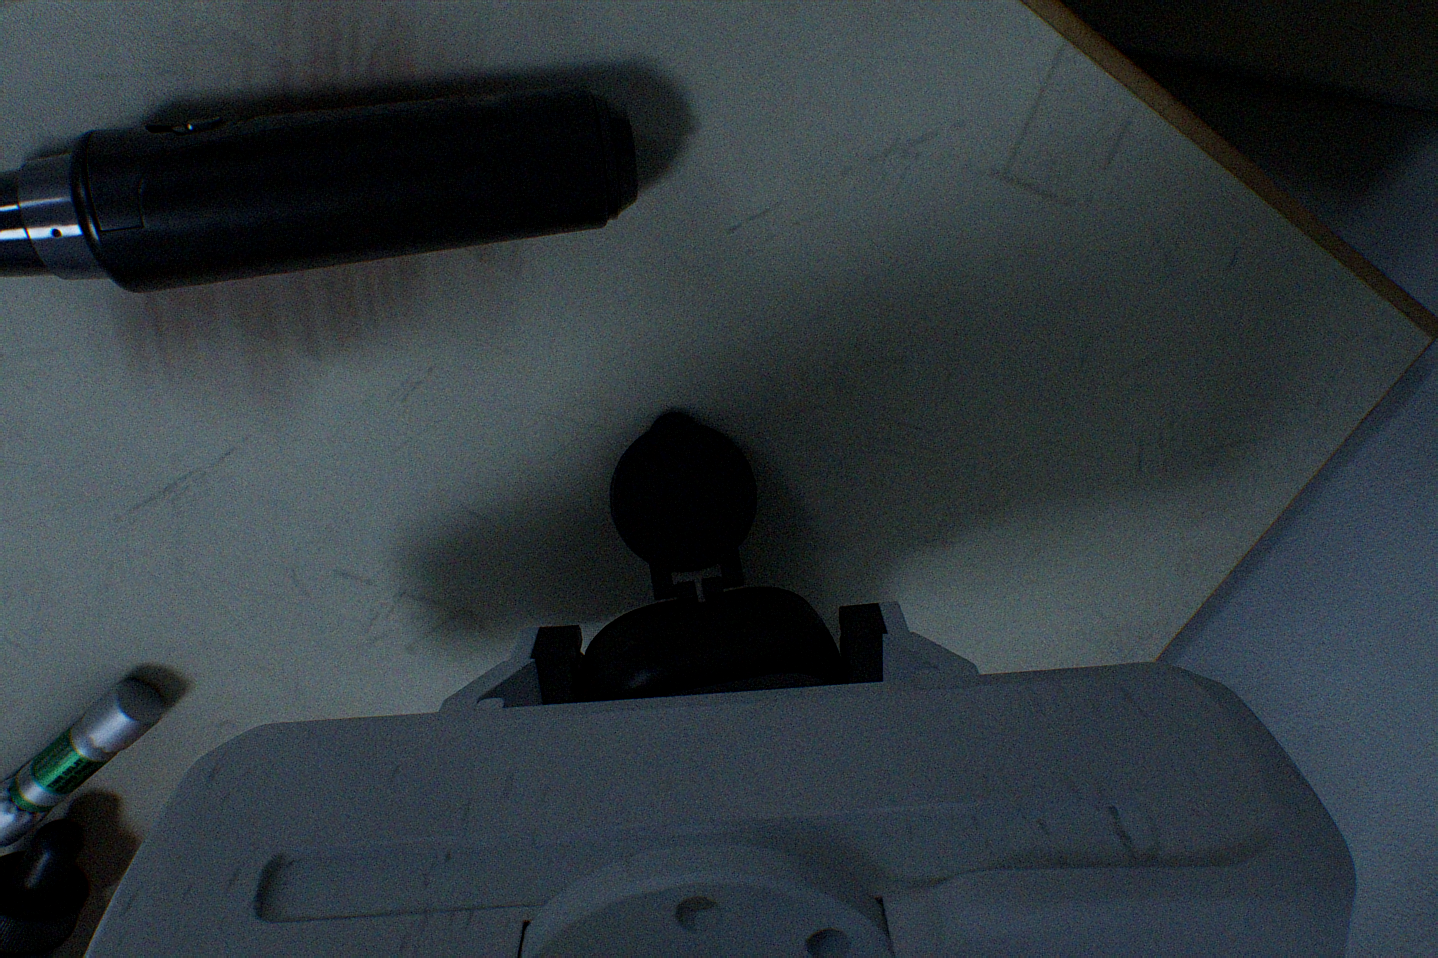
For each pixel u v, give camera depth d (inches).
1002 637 11.90
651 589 10.43
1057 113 8.89
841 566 10.84
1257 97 16.73
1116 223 9.56
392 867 6.33
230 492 8.90
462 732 7.42
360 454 9.00
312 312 8.30
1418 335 11.06
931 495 10.64
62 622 9.15
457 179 7.00
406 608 9.89
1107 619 12.15
